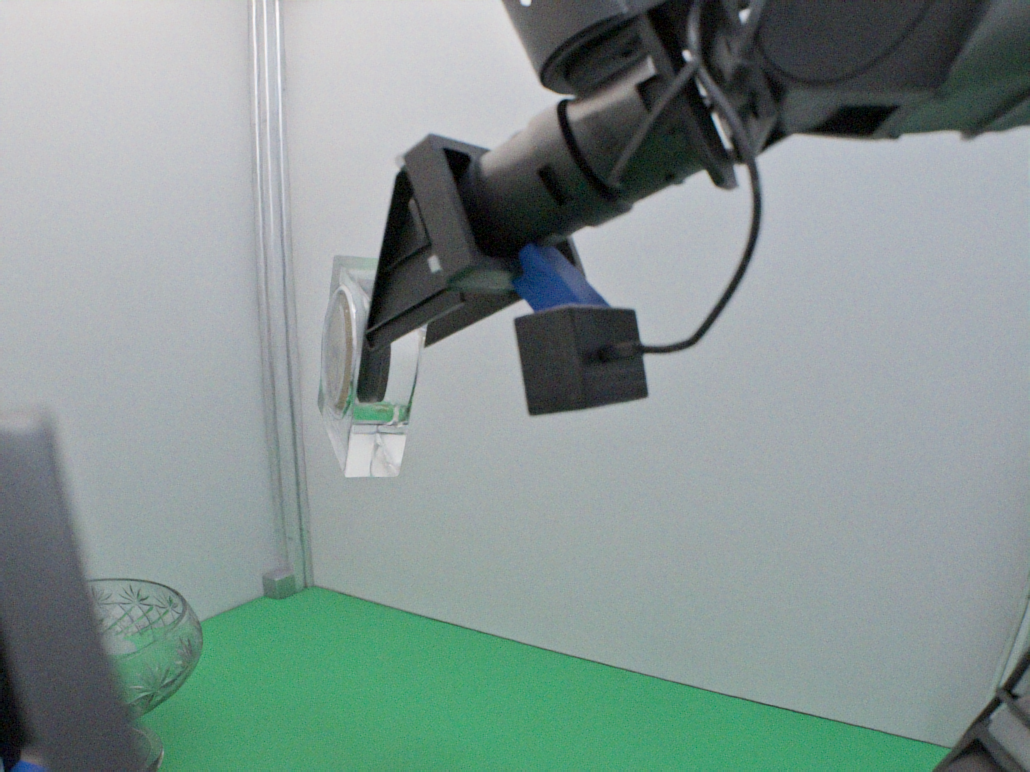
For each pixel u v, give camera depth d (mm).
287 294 915
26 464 86
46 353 687
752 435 586
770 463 581
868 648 552
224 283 869
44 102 605
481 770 583
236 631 903
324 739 645
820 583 574
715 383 597
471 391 784
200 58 745
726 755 564
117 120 681
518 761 593
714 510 632
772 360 553
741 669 650
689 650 687
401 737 643
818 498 557
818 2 178
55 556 83
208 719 684
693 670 689
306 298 913
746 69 183
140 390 798
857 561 544
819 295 506
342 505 977
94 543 782
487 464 798
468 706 694
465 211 280
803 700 609
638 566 704
